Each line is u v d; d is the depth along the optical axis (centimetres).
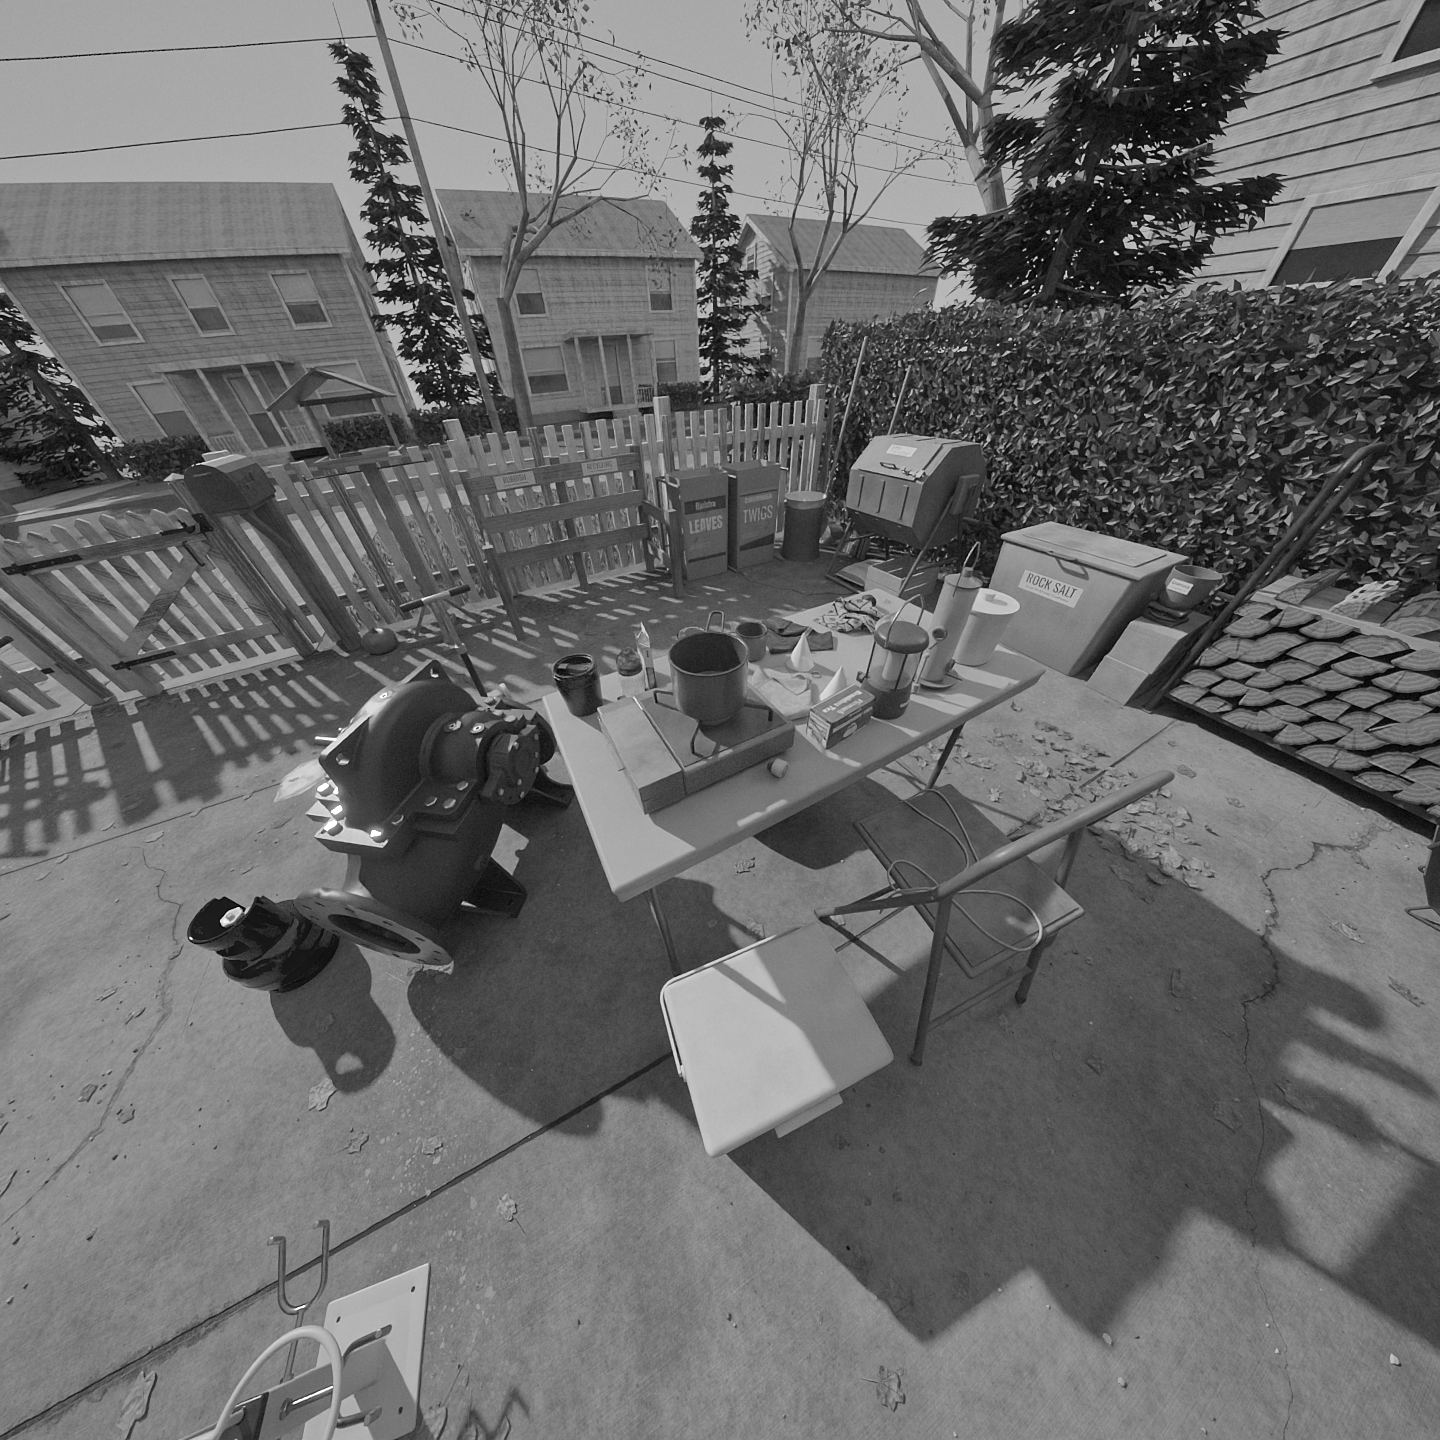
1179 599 169.8
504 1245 80.5
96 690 240.3
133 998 118.4
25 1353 69.9
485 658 260.6
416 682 112.1
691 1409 65.3
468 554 418.2
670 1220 82.4
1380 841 133.4
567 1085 100.4
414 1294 75.5
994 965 76.6
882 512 262.6
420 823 104.3
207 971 123.9
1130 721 186.0
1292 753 153.0
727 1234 80.5
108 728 227.9
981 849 94.3
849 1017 81.6
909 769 149.6
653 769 72.1
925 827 99.7
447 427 252.9
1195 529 190.2
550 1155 90.7
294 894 143.1
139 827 169.9
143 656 238.9
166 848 160.8
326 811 108.8
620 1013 111.9
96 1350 70.4
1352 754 138.1
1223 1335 66.2
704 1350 69.8
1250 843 136.7
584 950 125.0
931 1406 63.9
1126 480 209.1
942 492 241.8
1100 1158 84.5
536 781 170.8
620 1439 63.3
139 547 212.9
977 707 93.8
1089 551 192.1
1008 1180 83.2
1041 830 58.7
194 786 187.4
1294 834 137.9
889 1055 76.6
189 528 214.6
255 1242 81.2
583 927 130.4
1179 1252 73.8
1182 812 146.8
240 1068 104.7
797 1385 66.5
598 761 86.6
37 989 120.9
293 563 239.9
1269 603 145.5
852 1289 74.1
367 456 203.4
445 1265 78.6
